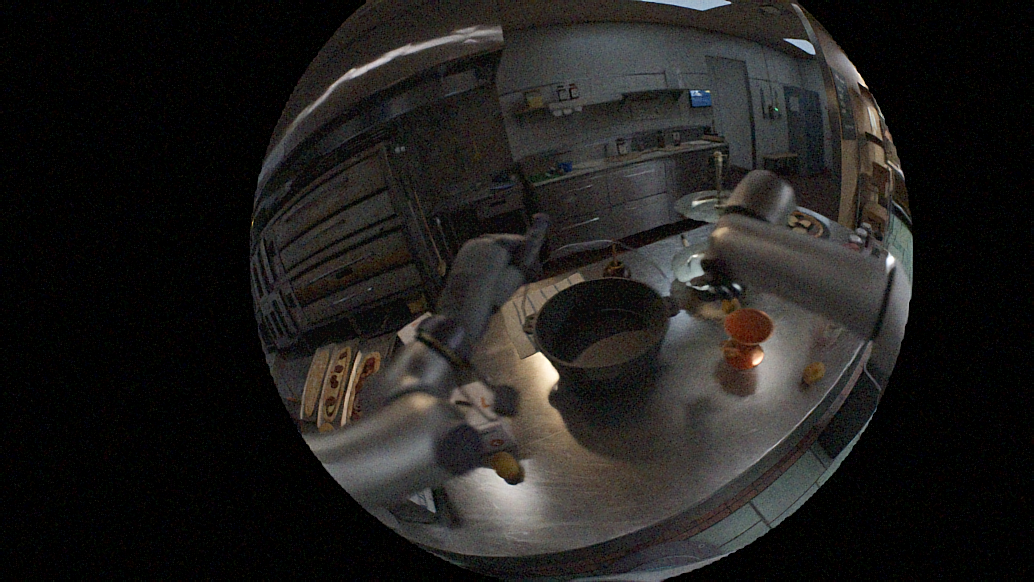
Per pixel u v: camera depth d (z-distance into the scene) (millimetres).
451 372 237
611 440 471
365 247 1874
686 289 832
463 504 355
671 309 598
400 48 1248
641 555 631
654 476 385
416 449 132
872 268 131
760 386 483
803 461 782
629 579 205
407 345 229
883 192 1486
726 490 461
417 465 125
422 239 2127
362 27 882
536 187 2525
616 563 607
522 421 539
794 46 2844
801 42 2382
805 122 3816
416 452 130
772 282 222
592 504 356
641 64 3124
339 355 770
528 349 734
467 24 1346
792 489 654
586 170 2604
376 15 854
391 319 2374
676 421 476
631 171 2716
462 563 251
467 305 270
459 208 2465
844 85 1324
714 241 281
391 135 1896
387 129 1781
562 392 596
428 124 2675
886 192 1474
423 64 1371
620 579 211
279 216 1387
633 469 407
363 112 2223
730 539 556
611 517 326
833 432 713
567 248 534
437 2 1169
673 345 655
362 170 1659
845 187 1737
